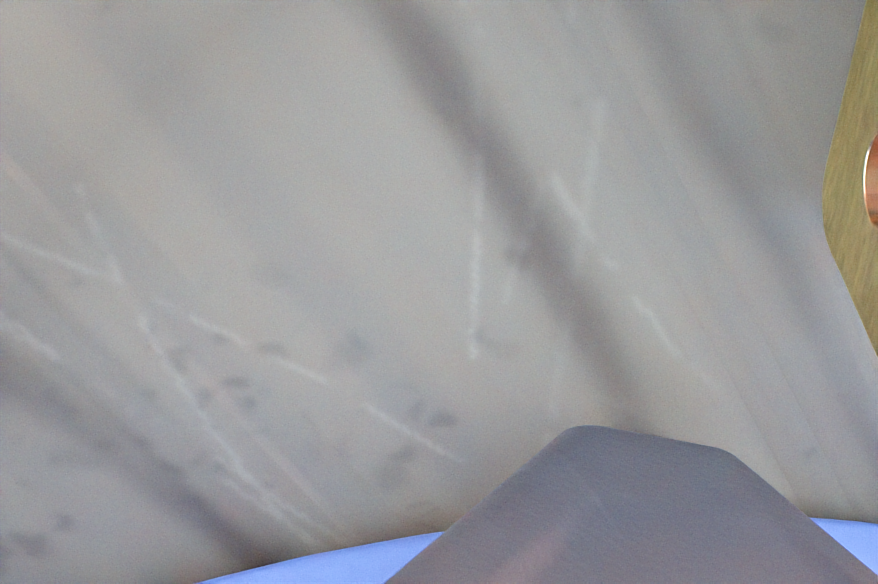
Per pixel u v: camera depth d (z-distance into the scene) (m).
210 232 0.080
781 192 0.084
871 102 0.076
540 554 0.069
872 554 0.099
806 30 0.077
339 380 0.089
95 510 0.093
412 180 0.080
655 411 0.095
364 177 0.079
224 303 0.084
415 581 0.060
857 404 0.098
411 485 0.096
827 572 0.081
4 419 0.087
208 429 0.090
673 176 0.082
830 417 0.098
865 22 0.076
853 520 0.106
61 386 0.086
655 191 0.083
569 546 0.072
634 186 0.083
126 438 0.090
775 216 0.086
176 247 0.080
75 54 0.071
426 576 0.061
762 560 0.079
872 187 0.078
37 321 0.082
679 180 0.083
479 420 0.093
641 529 0.077
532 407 0.093
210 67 0.073
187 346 0.085
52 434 0.088
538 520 0.071
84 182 0.076
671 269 0.087
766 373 0.094
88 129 0.074
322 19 0.072
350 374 0.089
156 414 0.089
